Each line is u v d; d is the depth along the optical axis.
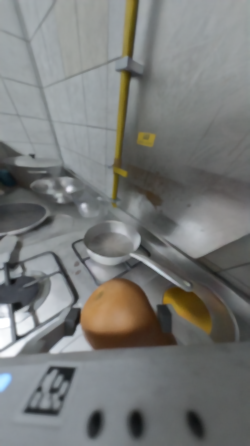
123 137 0.313
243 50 0.139
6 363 0.059
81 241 0.430
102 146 0.444
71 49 0.342
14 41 0.477
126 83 0.233
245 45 0.136
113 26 0.235
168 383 0.052
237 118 0.165
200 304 0.299
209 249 0.294
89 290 0.305
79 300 0.285
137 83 0.243
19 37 0.477
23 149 0.734
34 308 0.261
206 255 0.317
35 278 0.312
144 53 0.211
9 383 0.051
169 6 0.165
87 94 0.377
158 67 0.205
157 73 0.210
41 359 0.061
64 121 0.584
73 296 0.278
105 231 0.422
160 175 0.302
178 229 0.340
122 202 0.507
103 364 0.059
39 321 0.247
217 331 0.252
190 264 0.350
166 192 0.313
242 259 0.253
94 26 0.263
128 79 0.229
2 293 0.260
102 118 0.377
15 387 0.050
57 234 0.450
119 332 0.083
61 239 0.426
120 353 0.064
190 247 0.337
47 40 0.404
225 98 0.165
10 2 0.423
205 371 0.056
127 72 0.222
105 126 0.384
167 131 0.242
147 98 0.242
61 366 0.057
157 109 0.237
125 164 0.383
